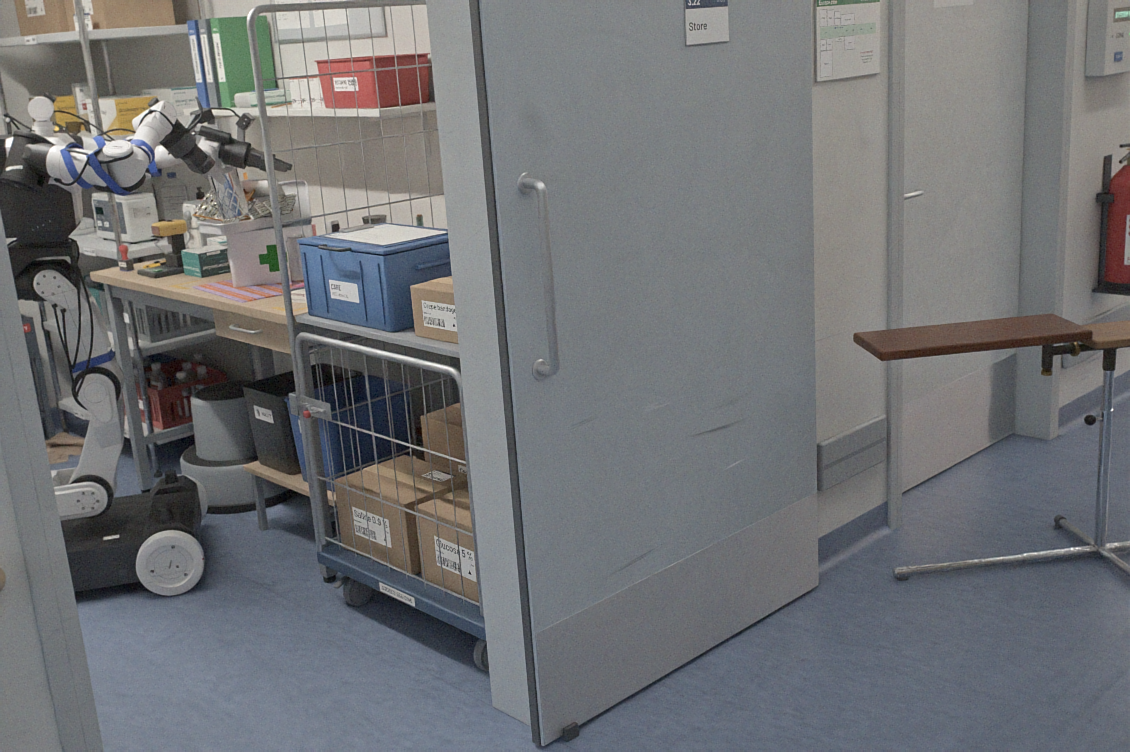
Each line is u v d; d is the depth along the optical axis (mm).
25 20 5076
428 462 3715
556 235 2666
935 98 3987
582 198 2702
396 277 3177
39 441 2030
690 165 2928
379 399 3742
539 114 2580
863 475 3810
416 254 3210
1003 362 4579
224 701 3210
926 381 4221
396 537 3465
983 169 4266
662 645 3130
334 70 3900
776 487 3368
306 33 4379
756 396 3244
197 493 4251
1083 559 3661
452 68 2623
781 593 3460
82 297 3765
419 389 4409
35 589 2064
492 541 2925
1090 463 4389
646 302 2895
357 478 3623
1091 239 4653
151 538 3801
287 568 3991
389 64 3780
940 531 3919
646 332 2911
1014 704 2944
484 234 2677
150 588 3819
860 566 3716
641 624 3060
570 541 2841
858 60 3446
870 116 3542
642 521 3005
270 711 3146
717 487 3189
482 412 2834
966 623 3337
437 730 3006
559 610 2851
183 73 5093
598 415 2842
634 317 2875
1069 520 3934
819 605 3493
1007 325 3469
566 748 2893
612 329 2830
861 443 3729
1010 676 3065
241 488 4475
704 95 2924
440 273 3274
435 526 3325
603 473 2883
